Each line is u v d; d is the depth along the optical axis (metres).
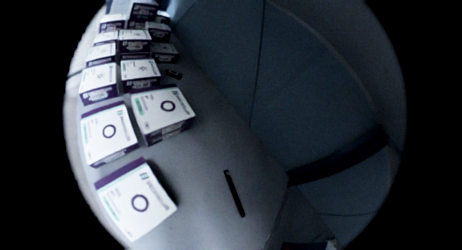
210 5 0.326
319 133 0.265
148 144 0.163
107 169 0.100
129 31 0.187
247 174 0.266
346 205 0.231
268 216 0.215
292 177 0.342
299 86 0.264
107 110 0.127
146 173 0.126
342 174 0.239
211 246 0.118
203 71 0.441
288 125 0.315
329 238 0.215
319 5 0.094
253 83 0.341
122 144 0.123
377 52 0.056
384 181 0.120
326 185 0.280
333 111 0.228
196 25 0.401
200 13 0.366
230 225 0.163
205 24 0.372
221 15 0.319
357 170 0.204
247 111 0.389
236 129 0.346
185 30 0.451
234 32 0.318
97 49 0.129
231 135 0.318
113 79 0.147
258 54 0.301
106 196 0.064
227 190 0.211
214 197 0.187
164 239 0.090
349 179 0.224
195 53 0.457
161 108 0.176
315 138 0.275
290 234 0.199
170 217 0.123
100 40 0.141
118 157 0.124
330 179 0.268
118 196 0.079
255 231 0.174
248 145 0.334
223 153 0.265
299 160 0.323
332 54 0.190
